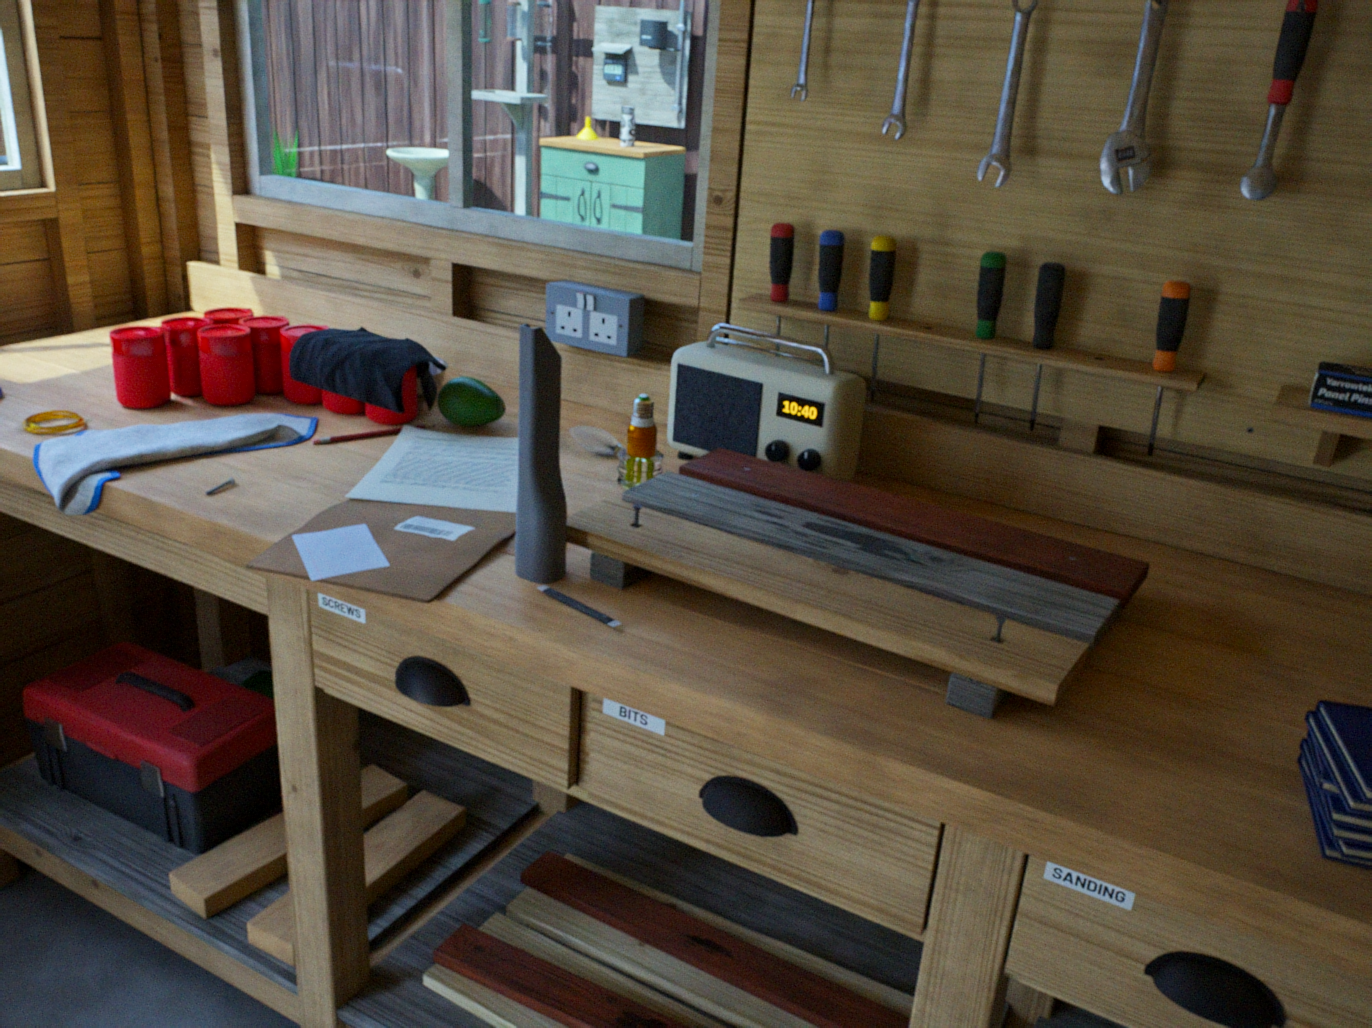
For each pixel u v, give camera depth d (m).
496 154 7.276
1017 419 1.574
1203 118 1.301
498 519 1.383
